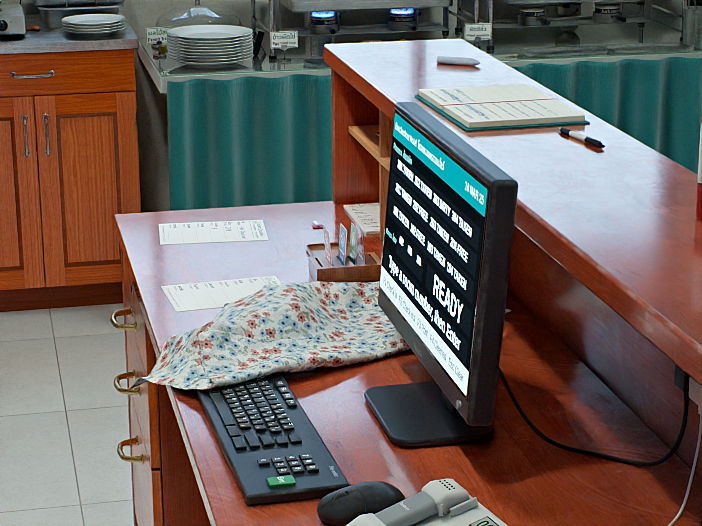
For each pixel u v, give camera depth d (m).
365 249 3.255
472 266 2.158
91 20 5.200
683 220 2.205
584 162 2.515
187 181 5.056
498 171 2.137
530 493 2.188
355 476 2.242
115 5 5.289
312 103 5.080
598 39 5.601
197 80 5.007
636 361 2.434
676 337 1.793
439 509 1.993
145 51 5.424
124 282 3.510
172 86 4.967
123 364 4.851
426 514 1.991
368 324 2.825
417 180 2.419
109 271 5.278
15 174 5.131
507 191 2.094
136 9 5.638
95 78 5.098
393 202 2.549
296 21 5.767
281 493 2.159
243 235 3.349
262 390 2.491
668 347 1.816
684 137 5.365
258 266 3.152
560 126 2.754
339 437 2.369
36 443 4.302
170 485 3.187
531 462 2.283
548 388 2.546
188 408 2.476
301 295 2.794
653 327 1.854
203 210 3.536
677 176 2.431
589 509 2.141
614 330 2.513
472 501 1.999
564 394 2.522
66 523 3.857
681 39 5.525
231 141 5.033
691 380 2.157
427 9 5.856
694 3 5.443
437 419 2.399
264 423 2.377
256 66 5.159
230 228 3.398
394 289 2.538
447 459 2.294
